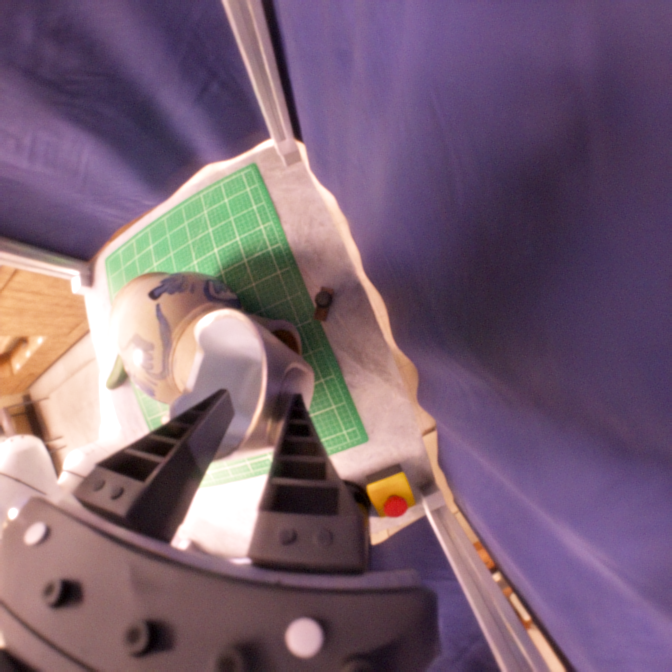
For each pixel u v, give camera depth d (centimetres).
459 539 25.7
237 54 18.9
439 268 15.6
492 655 10.6
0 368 90.1
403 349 34.5
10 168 13.3
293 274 38.2
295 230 38.4
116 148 22.6
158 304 19.8
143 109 20.5
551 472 9.4
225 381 15.7
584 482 7.1
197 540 39.8
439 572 24.5
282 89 24.2
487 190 7.8
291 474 7.0
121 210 35.1
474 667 10.2
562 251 5.7
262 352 9.5
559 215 5.2
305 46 12.7
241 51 17.4
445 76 5.5
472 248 11.0
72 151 18.1
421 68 6.0
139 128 22.6
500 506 17.8
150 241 39.3
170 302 20.4
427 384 33.3
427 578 24.6
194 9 11.1
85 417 134.3
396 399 38.0
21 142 11.9
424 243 16.0
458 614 17.0
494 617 13.2
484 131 6.0
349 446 38.1
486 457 16.8
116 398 40.1
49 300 75.2
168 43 13.4
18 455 19.2
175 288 21.3
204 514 39.6
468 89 5.2
